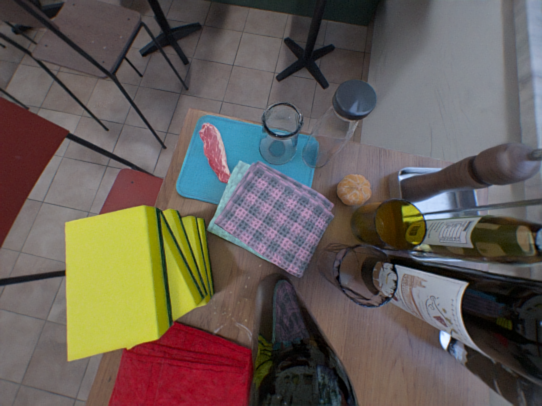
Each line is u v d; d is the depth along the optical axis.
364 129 1.139
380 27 1.220
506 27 0.457
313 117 1.195
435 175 0.258
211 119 0.353
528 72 0.380
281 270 0.304
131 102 0.835
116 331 0.162
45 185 1.113
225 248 0.311
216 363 0.267
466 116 0.511
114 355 0.281
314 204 0.294
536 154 0.169
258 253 0.292
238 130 0.348
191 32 1.315
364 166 0.338
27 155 0.420
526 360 0.113
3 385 0.914
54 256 1.033
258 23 1.346
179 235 0.235
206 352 0.273
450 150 0.538
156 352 0.271
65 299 0.989
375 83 1.120
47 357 0.937
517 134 0.392
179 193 0.325
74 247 0.176
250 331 0.286
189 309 0.190
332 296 0.296
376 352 0.280
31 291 0.998
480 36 0.519
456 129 0.533
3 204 0.409
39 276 0.494
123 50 0.755
